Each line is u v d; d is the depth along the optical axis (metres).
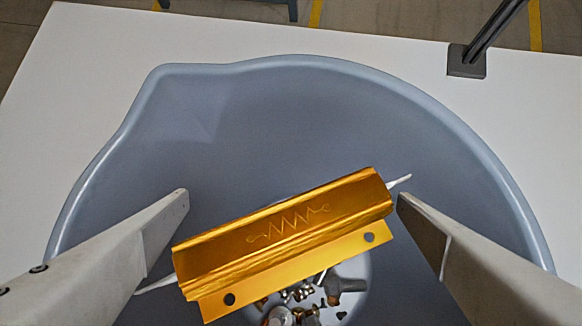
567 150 0.462
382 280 0.385
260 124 0.289
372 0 1.542
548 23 1.433
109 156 0.209
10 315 0.055
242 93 0.243
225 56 0.555
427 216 0.111
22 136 0.532
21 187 0.502
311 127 0.297
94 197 0.209
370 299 0.397
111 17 0.601
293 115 0.280
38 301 0.060
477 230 0.214
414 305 0.302
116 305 0.084
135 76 0.555
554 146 0.465
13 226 0.483
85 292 0.071
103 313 0.078
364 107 0.241
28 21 1.650
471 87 0.504
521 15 1.457
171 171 0.270
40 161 0.515
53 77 0.566
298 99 0.257
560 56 0.511
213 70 0.223
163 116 0.236
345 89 0.232
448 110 0.201
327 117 0.274
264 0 1.444
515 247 0.184
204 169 0.308
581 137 0.467
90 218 0.210
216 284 0.115
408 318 0.304
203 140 0.275
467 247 0.087
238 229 0.119
